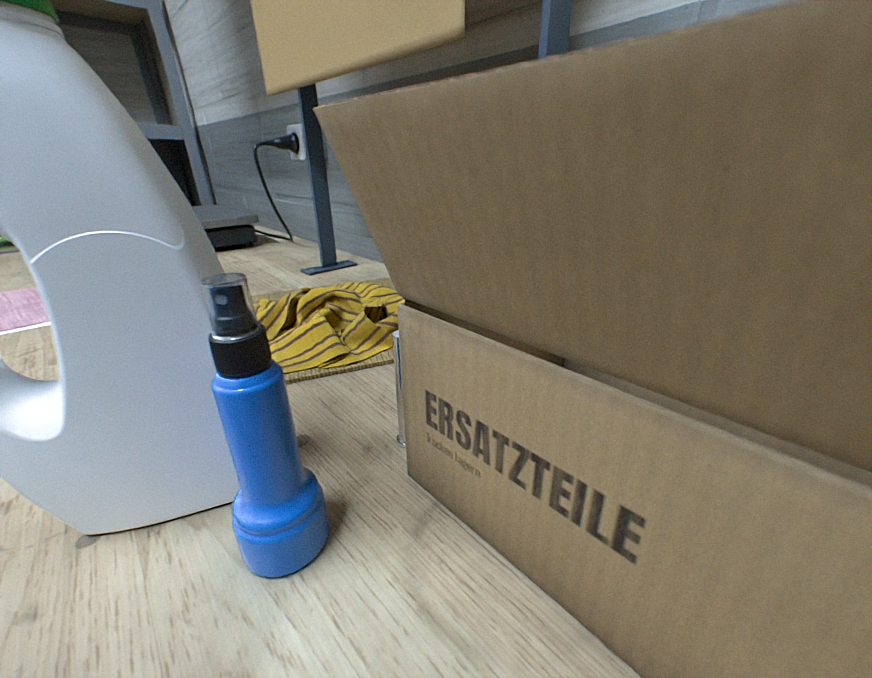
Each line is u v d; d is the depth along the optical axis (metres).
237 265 0.782
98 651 0.175
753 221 0.074
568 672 0.163
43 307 0.572
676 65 0.068
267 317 0.458
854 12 0.053
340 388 0.362
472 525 0.220
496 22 0.459
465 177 0.120
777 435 0.101
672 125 0.074
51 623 0.186
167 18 1.331
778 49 0.059
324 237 0.715
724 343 0.094
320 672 0.164
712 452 0.114
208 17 1.076
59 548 0.221
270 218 1.166
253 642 0.175
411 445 0.244
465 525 0.226
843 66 0.056
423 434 0.230
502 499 0.193
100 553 0.217
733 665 0.129
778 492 0.105
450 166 0.121
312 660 0.168
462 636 0.175
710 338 0.096
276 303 0.475
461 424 0.200
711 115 0.069
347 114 0.140
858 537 0.096
